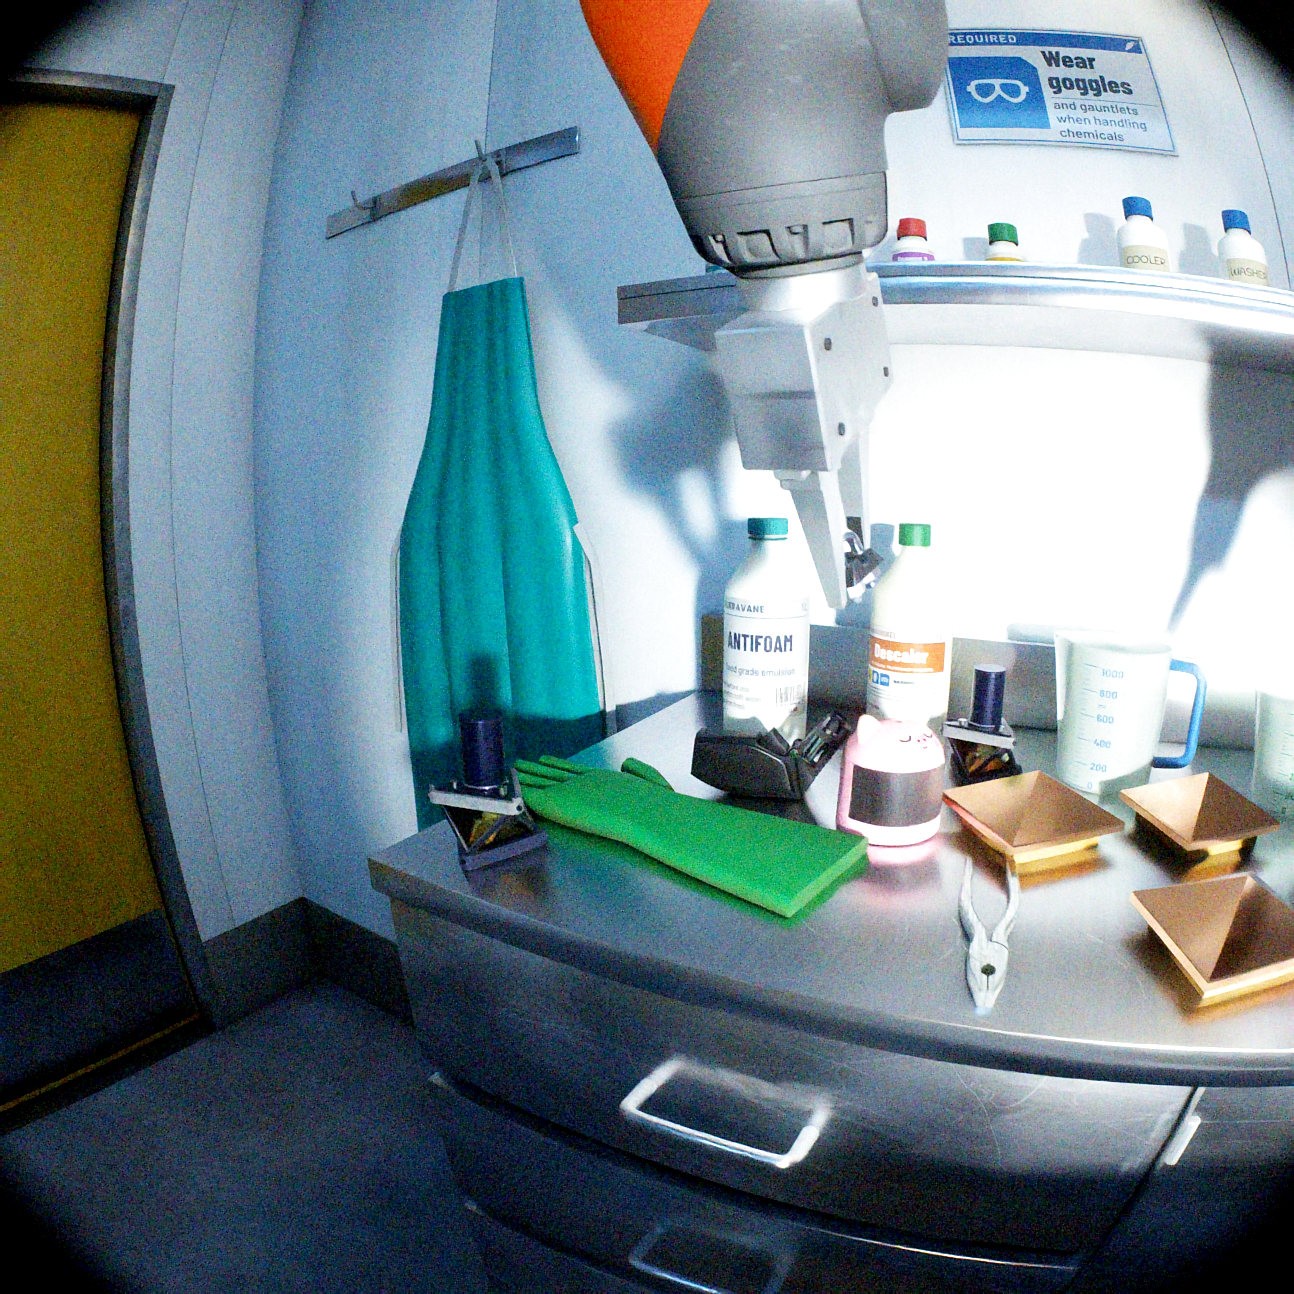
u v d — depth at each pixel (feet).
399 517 4.324
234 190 4.316
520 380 3.568
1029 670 2.788
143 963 4.478
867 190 0.952
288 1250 2.914
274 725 5.356
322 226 4.322
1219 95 1.847
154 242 3.881
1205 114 1.922
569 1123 1.792
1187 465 2.386
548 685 3.789
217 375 4.601
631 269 3.362
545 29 3.291
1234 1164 0.941
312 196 4.340
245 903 5.161
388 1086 4.558
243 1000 5.072
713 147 0.917
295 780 5.346
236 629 5.041
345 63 4.040
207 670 4.844
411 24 3.714
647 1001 1.570
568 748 3.803
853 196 0.947
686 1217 1.673
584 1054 1.701
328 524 4.653
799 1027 1.354
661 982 1.491
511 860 1.902
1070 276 1.893
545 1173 1.907
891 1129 1.335
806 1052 1.402
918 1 0.691
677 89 0.866
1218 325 1.704
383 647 4.573
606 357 3.511
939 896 1.657
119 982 4.266
